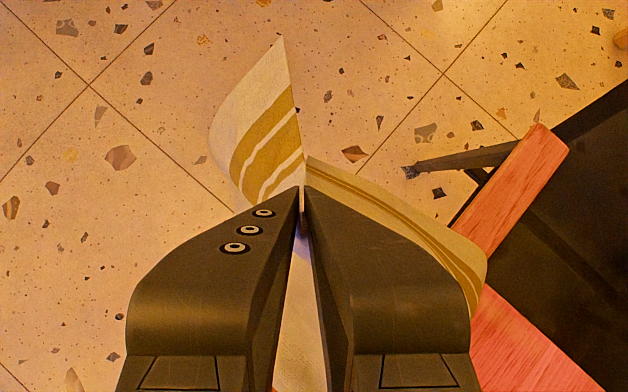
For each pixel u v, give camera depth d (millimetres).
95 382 947
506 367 294
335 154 1064
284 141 165
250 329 73
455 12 1142
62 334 951
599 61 1175
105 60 1031
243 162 197
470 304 267
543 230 651
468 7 1148
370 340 72
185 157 1025
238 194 319
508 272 631
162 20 1056
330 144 1066
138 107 1027
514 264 635
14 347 934
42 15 1026
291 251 133
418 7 1132
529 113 1131
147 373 69
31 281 956
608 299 653
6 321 938
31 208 974
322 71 1085
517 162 411
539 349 298
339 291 83
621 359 638
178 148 1025
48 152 992
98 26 1038
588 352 633
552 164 415
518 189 408
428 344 72
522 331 298
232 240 94
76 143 1002
